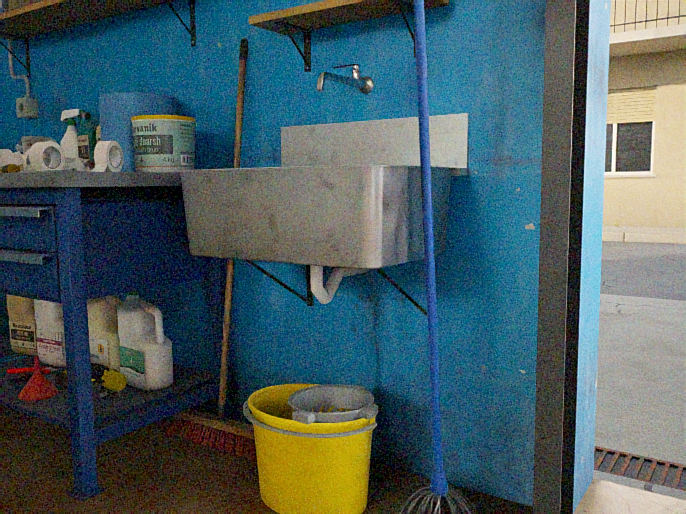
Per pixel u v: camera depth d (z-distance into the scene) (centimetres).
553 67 135.9
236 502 166.4
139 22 227.4
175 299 231.7
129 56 232.3
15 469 187.1
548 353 142.8
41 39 261.9
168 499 168.3
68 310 164.2
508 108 155.7
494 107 157.6
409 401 180.1
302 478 154.6
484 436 168.2
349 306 188.4
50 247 165.9
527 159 154.3
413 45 168.2
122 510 162.8
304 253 140.3
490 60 157.0
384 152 175.8
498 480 167.2
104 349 215.7
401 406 181.8
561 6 133.8
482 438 168.6
